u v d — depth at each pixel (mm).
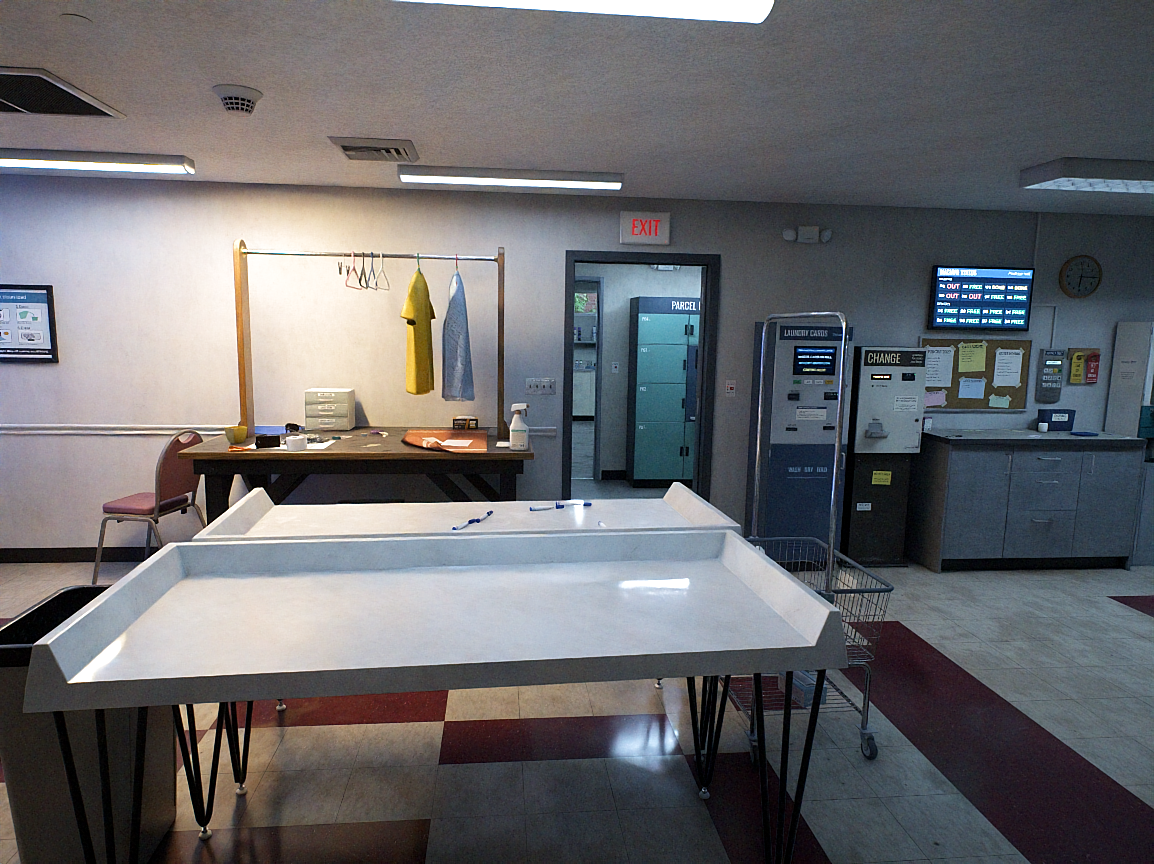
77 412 4786
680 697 3259
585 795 2563
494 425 5067
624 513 3052
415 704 3157
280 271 4786
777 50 2321
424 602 2032
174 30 2250
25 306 4653
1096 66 2408
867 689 2791
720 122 3136
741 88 2691
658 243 4956
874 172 4054
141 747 1630
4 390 4723
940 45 2257
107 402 4796
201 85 2770
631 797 2557
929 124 3108
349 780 2623
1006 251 5252
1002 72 2479
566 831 2378
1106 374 5463
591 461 8996
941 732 3011
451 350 4195
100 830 2025
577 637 1820
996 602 4491
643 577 2269
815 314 2711
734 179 4310
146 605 1945
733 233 5042
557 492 5178
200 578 2189
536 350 5022
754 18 1905
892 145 3466
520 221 4891
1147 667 3641
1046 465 4974
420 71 2573
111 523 4907
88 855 1662
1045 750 2894
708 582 2235
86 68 2606
